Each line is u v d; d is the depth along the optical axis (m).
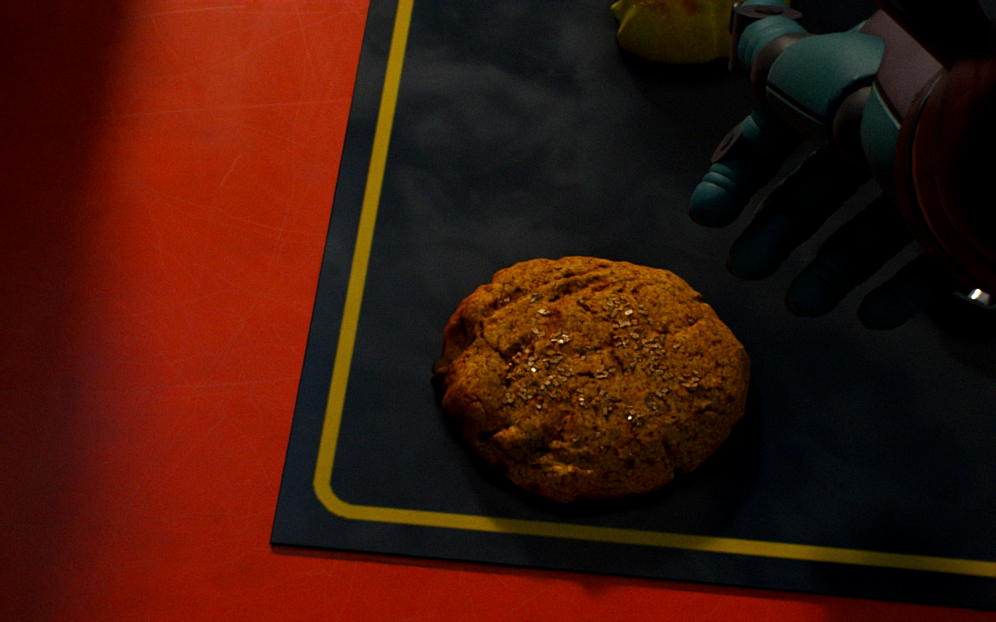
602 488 0.670
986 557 0.668
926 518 0.674
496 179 0.732
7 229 0.727
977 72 0.449
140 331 0.709
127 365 0.704
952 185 0.461
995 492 0.677
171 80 0.753
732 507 0.676
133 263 0.721
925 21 0.471
